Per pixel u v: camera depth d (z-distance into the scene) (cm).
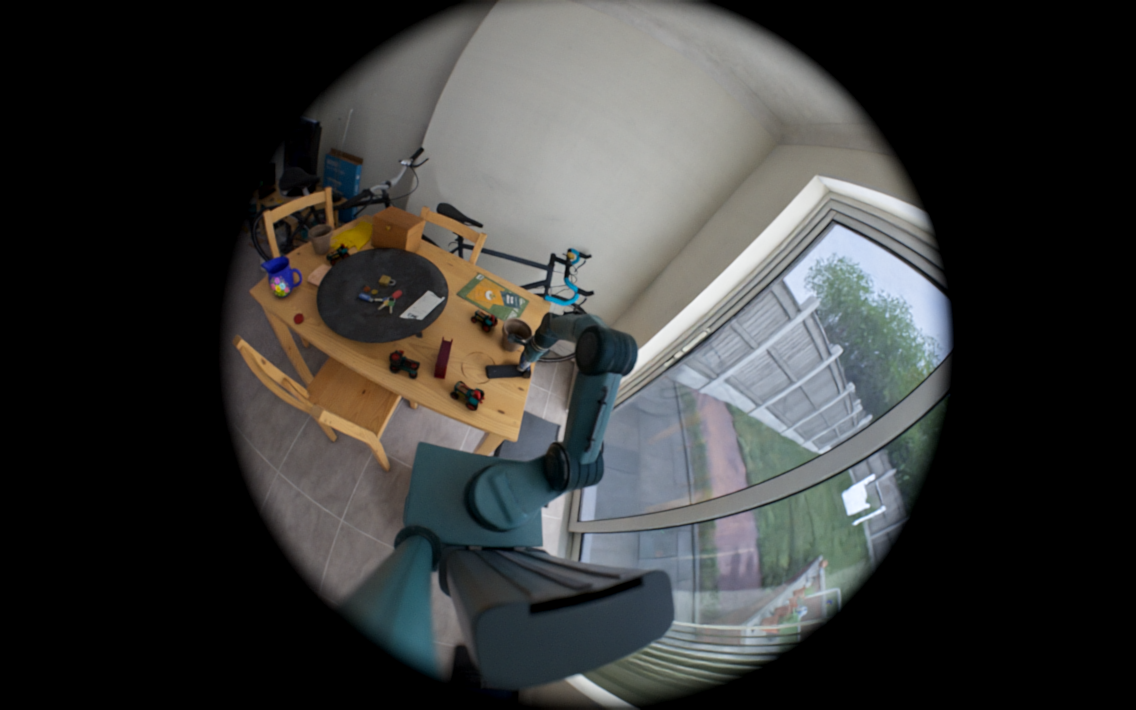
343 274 53.1
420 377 59.9
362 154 105.5
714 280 94.8
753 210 84.9
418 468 34.8
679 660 21.9
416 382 58.2
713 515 56.4
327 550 38.8
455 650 38.8
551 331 57.5
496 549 33.3
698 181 105.9
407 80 70.2
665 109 80.9
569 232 137.8
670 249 137.4
